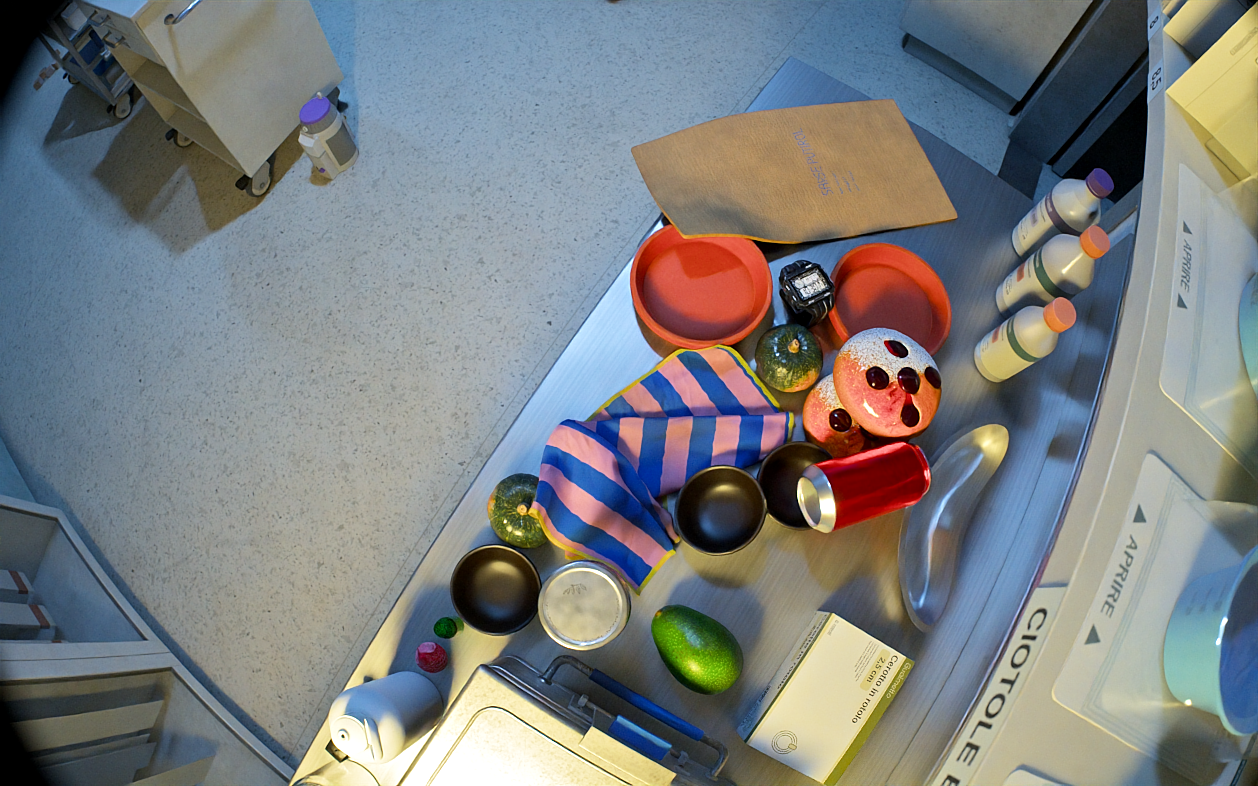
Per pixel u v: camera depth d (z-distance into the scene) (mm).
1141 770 138
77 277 1621
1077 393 684
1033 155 1932
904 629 629
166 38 1000
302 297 1640
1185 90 208
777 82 810
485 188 1754
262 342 1598
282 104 1530
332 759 555
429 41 1916
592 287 1687
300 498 1495
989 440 674
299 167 1757
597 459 627
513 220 1729
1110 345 653
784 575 640
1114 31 1293
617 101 1861
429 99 1840
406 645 598
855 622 630
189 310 1611
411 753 567
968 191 783
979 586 644
